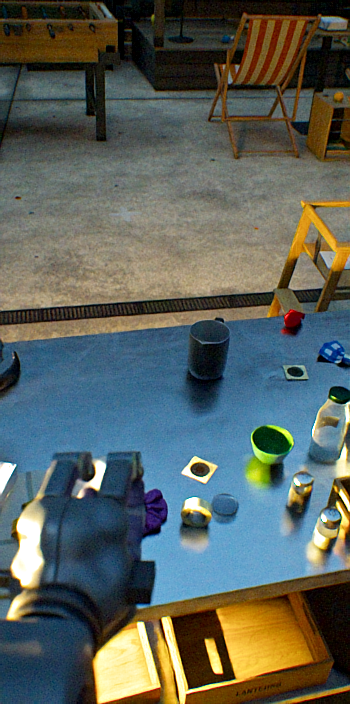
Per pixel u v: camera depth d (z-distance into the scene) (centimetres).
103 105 508.9
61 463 51.0
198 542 112.7
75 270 360.7
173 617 169.5
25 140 518.4
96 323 321.0
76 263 366.9
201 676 157.7
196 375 146.7
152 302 338.4
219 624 168.6
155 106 606.3
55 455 52.3
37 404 138.7
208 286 354.2
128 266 367.2
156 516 114.9
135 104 608.2
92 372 148.2
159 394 143.3
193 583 106.2
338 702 180.7
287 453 124.0
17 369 144.4
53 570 41.1
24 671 31.9
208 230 408.0
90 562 42.1
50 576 40.9
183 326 164.6
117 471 49.6
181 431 134.3
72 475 50.3
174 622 168.5
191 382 147.1
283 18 460.4
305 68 668.6
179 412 138.9
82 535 42.0
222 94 537.5
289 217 429.0
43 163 482.1
